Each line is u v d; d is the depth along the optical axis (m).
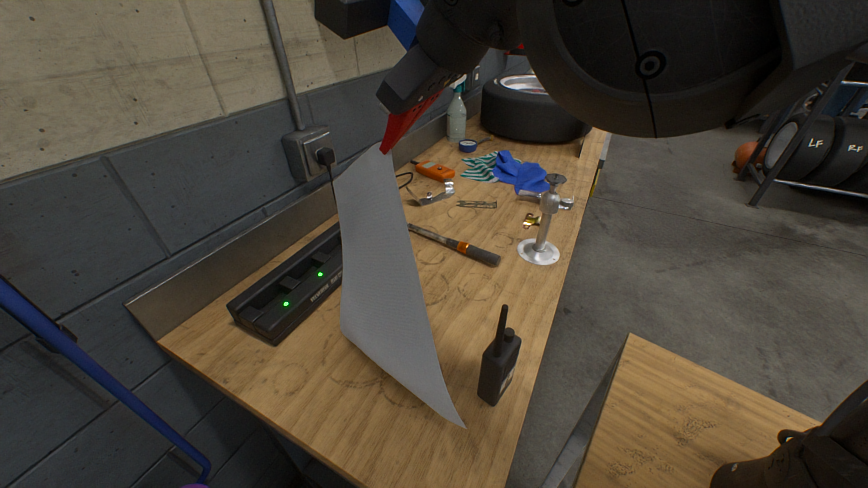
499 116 1.351
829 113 2.614
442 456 0.447
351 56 0.861
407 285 0.411
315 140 0.751
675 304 1.833
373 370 0.548
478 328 0.617
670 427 0.457
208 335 0.604
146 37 0.488
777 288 1.932
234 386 0.526
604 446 0.438
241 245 0.691
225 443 0.844
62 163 0.447
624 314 1.775
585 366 1.528
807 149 2.355
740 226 2.444
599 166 1.995
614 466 0.419
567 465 0.871
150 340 0.612
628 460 0.425
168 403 0.677
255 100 0.664
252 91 0.653
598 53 0.095
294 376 0.539
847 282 1.973
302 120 0.752
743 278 2.000
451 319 0.634
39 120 0.419
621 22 0.087
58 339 0.364
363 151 1.014
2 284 0.322
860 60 0.069
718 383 0.508
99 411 0.569
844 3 0.064
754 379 1.478
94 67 0.449
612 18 0.087
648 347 0.560
